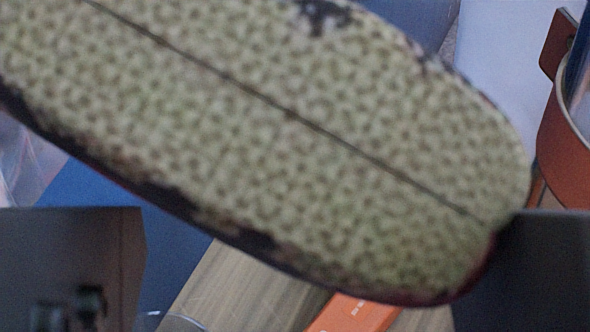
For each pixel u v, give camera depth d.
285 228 0.092
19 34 0.091
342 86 0.093
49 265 0.086
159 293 0.758
